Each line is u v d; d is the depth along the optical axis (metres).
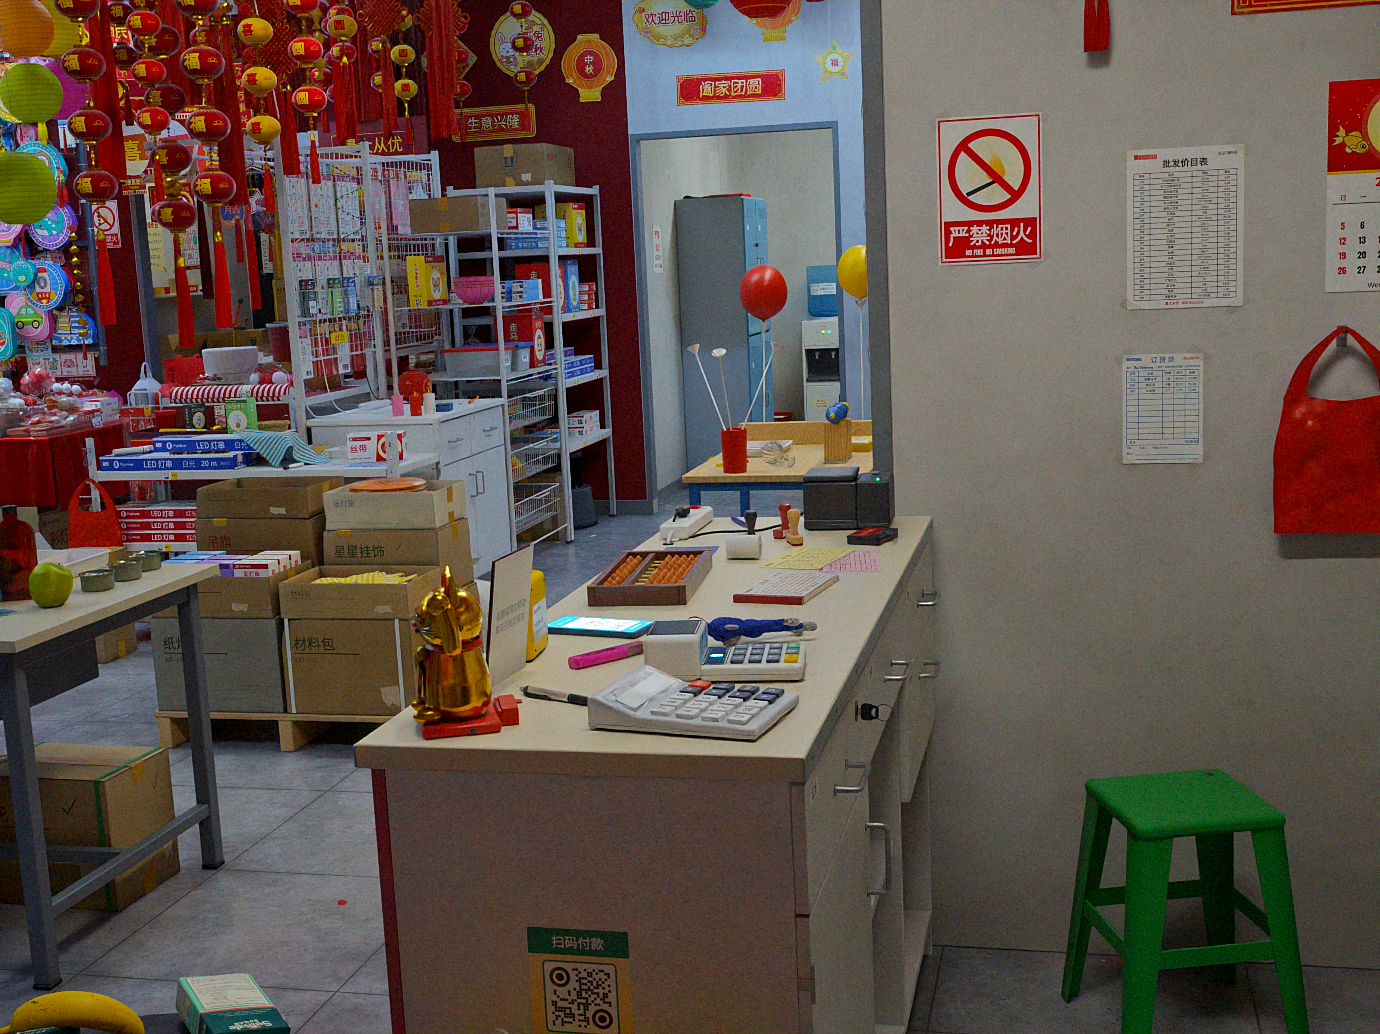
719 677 2.033
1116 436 3.149
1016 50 3.073
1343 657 3.120
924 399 3.223
